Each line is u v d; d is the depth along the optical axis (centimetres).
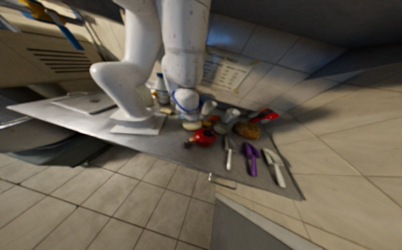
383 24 18.2
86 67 52.5
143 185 79.5
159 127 38.4
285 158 44.8
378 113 27.0
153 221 64.7
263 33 33.4
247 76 47.2
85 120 34.7
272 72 42.8
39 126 47.6
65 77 47.6
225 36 36.8
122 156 94.5
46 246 49.4
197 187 87.5
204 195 83.6
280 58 38.0
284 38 33.1
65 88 50.6
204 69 49.6
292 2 19.1
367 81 32.3
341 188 26.4
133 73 22.0
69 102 38.7
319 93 44.8
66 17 26.3
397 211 19.1
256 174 30.7
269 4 21.3
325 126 36.8
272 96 52.6
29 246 48.4
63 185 68.8
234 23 33.3
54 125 52.8
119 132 32.2
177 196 78.7
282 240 31.5
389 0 13.9
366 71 33.8
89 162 84.0
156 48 21.6
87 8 24.1
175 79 17.9
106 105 43.0
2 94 36.0
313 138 38.5
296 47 34.1
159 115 45.0
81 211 61.2
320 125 38.5
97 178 76.3
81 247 51.4
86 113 36.5
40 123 47.6
